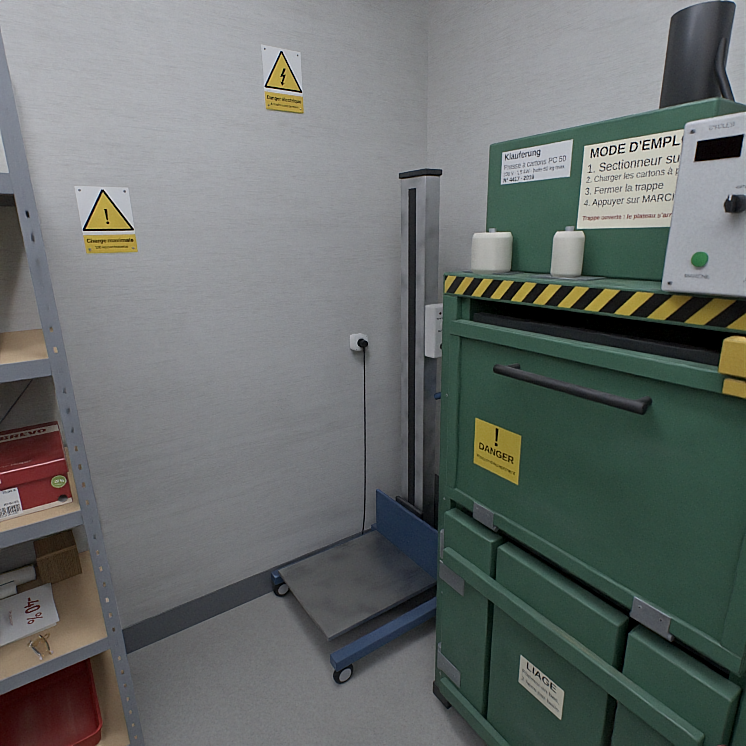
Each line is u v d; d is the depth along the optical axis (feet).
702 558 2.826
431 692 5.663
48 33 4.514
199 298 5.800
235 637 6.493
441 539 4.860
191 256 5.645
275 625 6.680
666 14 4.335
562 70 5.220
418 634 6.483
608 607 3.484
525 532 3.892
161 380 5.765
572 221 3.612
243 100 5.584
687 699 2.994
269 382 6.553
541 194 3.788
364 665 6.034
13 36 4.385
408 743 5.102
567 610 3.656
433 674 5.893
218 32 5.290
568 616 3.658
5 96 3.243
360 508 7.963
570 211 3.611
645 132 3.092
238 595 6.999
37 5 4.429
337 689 5.723
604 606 3.494
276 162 5.951
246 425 6.504
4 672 4.105
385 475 8.110
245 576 7.021
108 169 5.008
